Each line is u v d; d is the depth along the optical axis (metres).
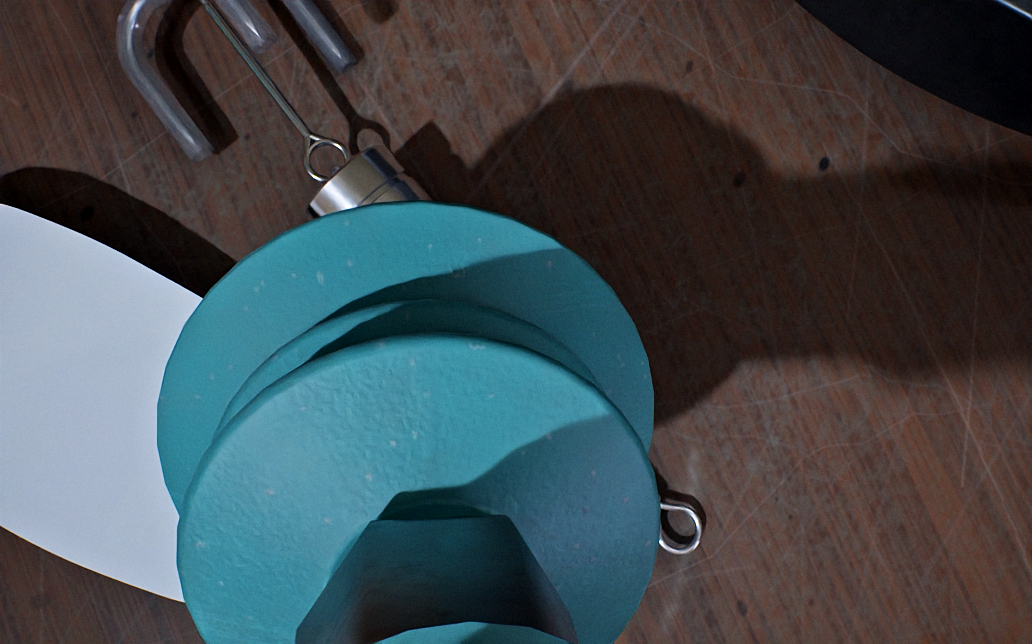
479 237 0.059
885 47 0.094
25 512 0.081
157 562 0.082
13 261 0.084
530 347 0.055
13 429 0.082
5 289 0.083
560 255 0.061
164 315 0.085
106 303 0.085
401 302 0.054
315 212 0.085
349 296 0.057
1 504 0.081
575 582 0.053
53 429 0.082
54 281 0.084
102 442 0.083
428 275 0.057
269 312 0.057
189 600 0.051
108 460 0.083
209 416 0.059
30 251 0.084
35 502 0.081
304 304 0.057
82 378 0.083
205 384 0.059
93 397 0.083
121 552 0.082
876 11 0.090
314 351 0.053
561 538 0.051
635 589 0.056
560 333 0.060
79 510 0.082
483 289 0.058
